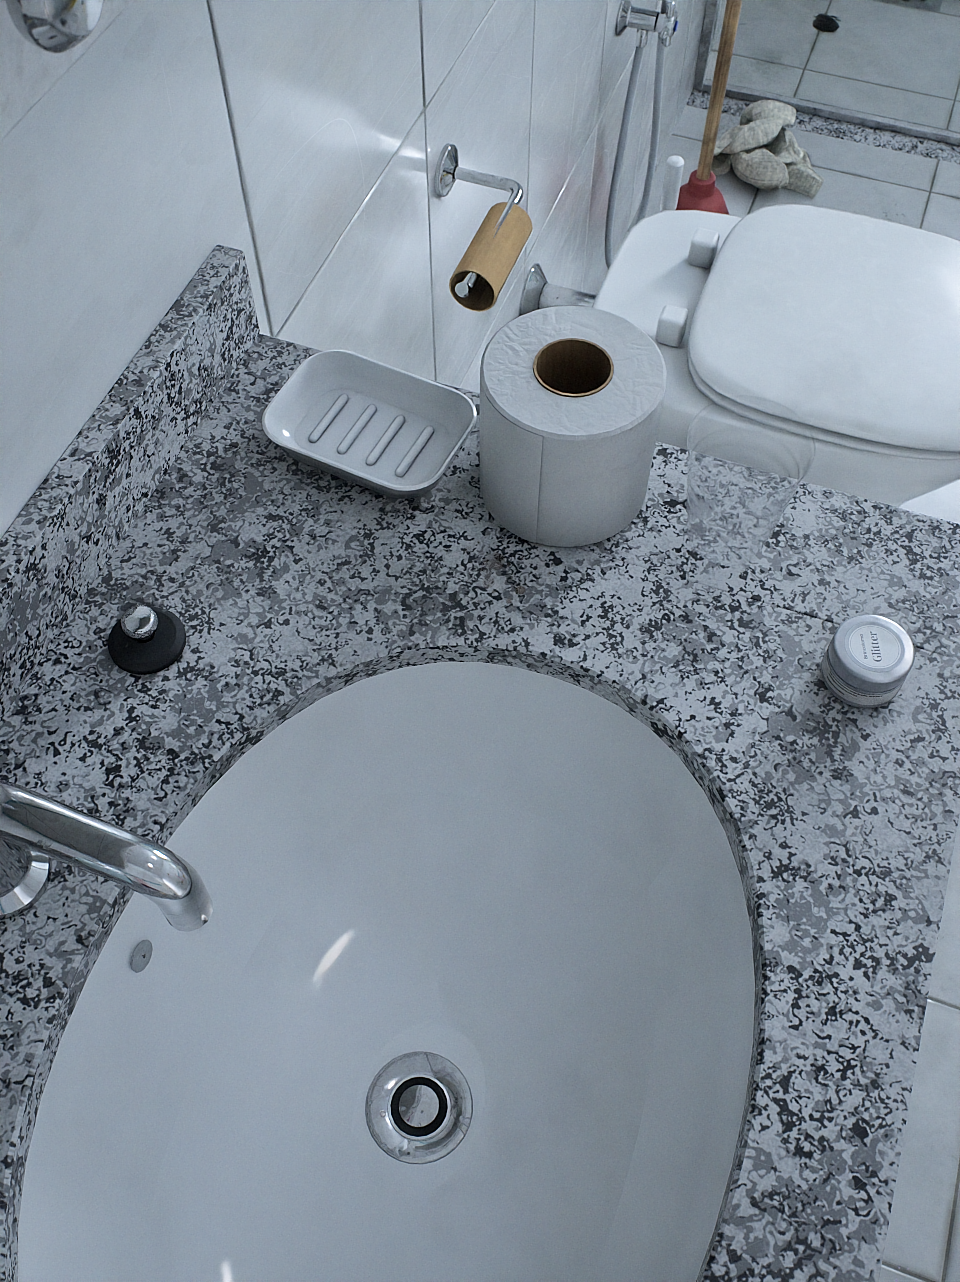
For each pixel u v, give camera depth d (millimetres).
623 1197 659
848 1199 538
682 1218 606
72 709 673
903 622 704
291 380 777
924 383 1384
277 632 701
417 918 771
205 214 756
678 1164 639
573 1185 681
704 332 1434
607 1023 726
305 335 958
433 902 774
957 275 1482
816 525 743
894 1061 570
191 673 686
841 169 2289
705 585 719
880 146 2326
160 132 682
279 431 769
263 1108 708
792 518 746
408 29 973
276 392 803
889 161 2302
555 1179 687
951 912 1503
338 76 877
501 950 762
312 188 890
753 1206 537
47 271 622
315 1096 718
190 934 698
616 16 1626
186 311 744
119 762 656
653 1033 705
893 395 1376
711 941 679
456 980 756
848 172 2285
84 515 687
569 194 1674
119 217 668
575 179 1681
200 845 687
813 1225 533
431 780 773
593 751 735
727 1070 628
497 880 775
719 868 672
